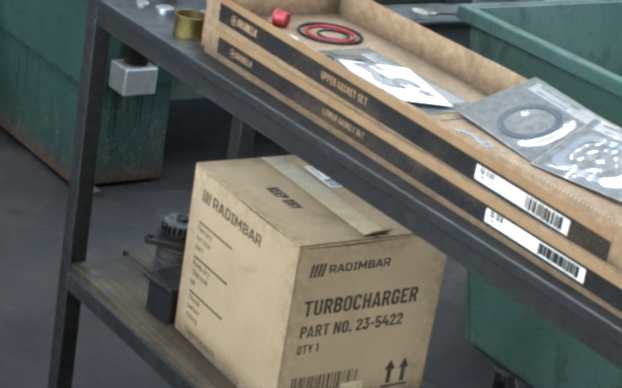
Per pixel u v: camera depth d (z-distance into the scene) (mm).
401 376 2911
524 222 2167
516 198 2186
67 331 3306
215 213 2887
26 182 4528
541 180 2143
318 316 2744
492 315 3525
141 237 4305
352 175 2452
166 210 4497
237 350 2861
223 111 5327
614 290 2042
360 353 2833
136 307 3103
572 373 3342
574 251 2094
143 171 4629
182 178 4733
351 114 2463
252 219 2780
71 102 4472
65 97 4498
